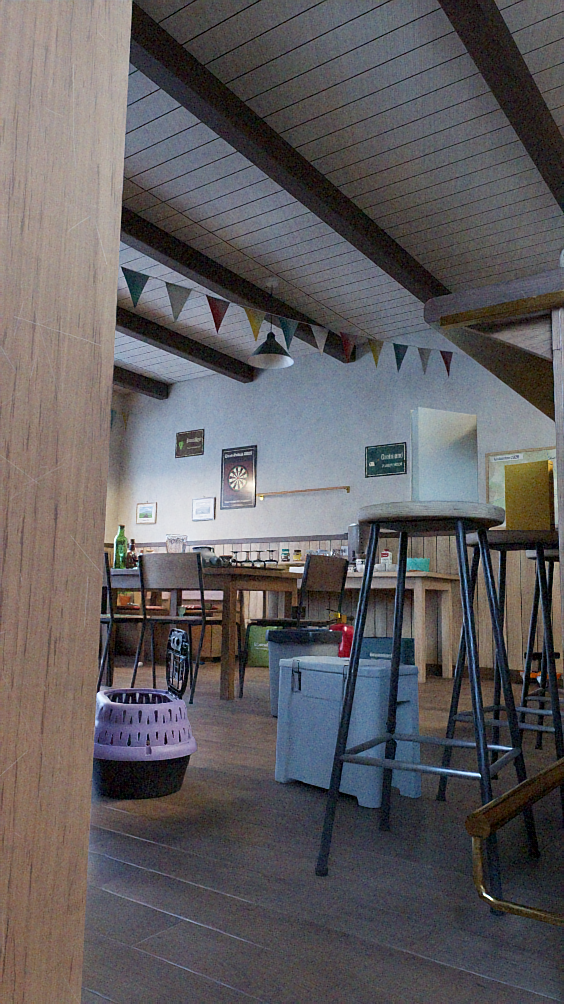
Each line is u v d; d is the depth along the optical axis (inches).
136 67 118.96
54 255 11.52
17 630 10.57
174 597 209.36
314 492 265.44
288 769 89.63
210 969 44.19
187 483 302.33
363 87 131.56
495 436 228.77
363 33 119.09
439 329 51.96
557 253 191.85
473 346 55.23
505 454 225.74
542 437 220.28
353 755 60.96
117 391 327.74
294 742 89.44
